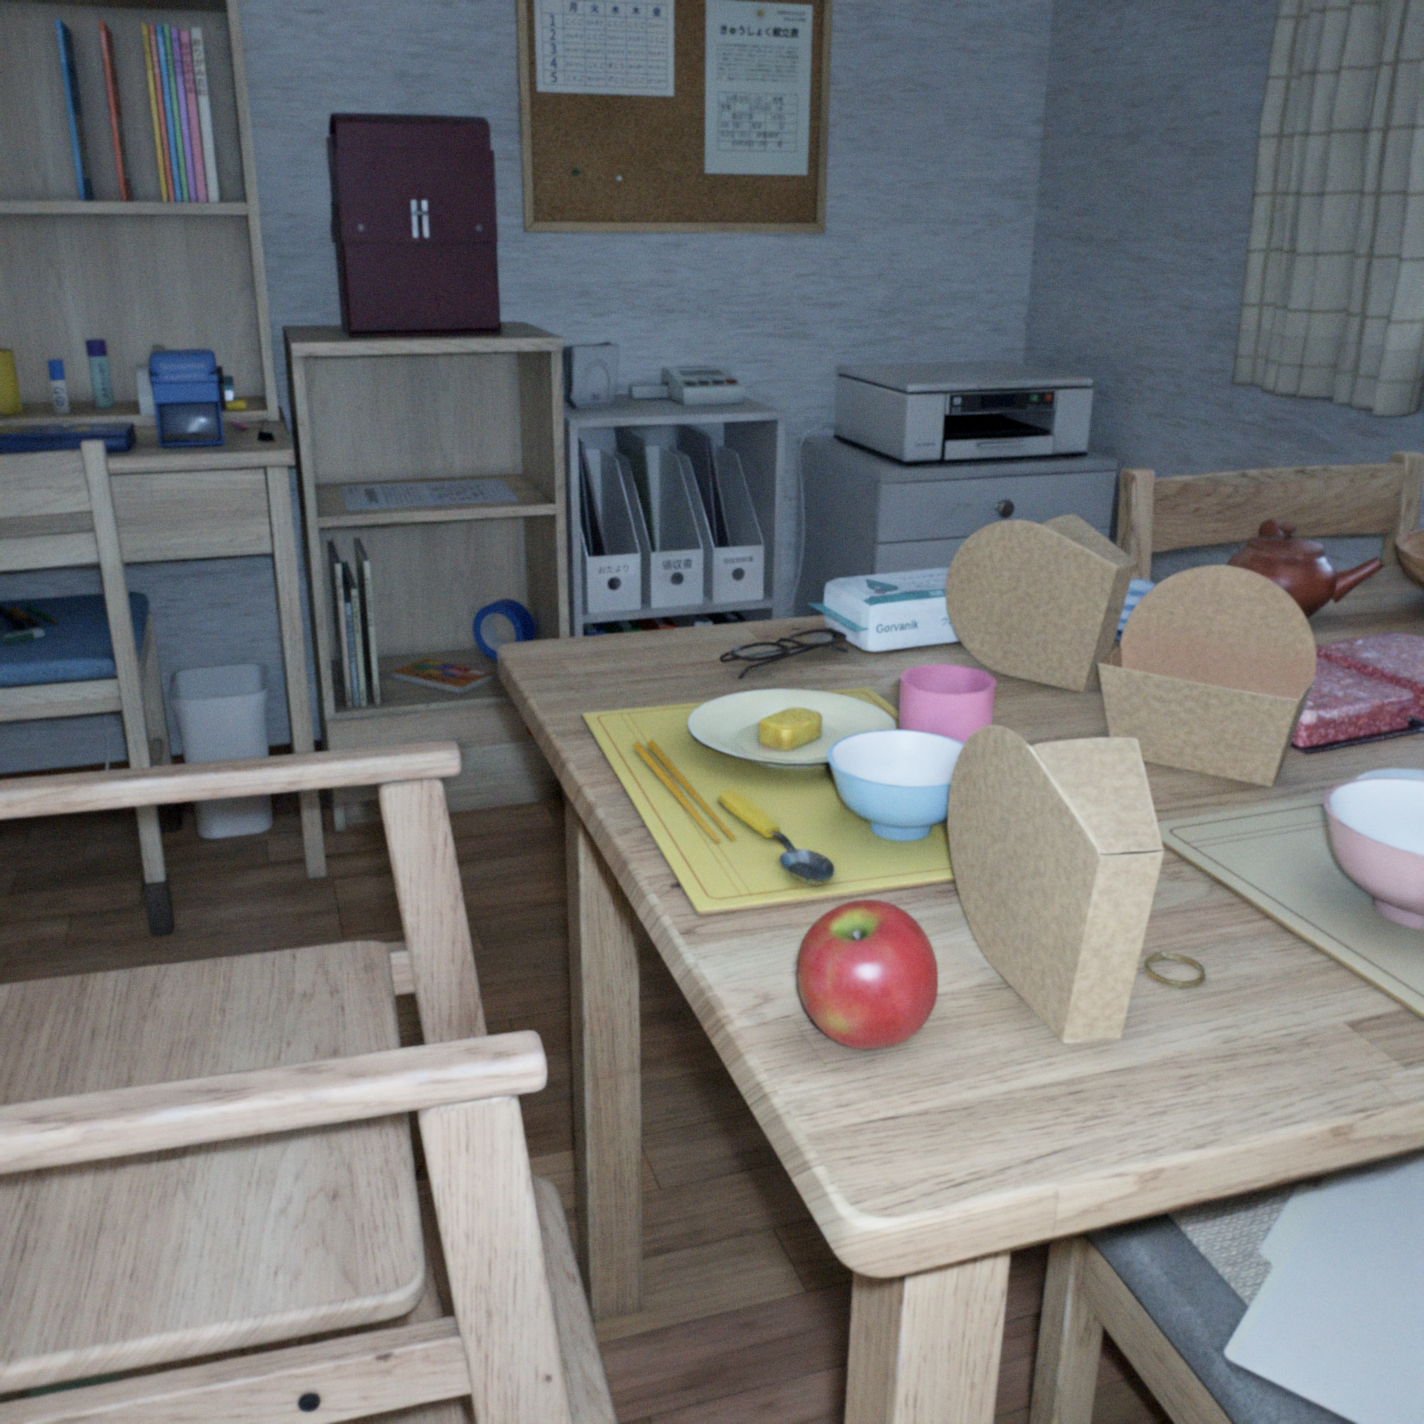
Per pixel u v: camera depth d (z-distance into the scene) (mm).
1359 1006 717
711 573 2683
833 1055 671
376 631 2807
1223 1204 981
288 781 1071
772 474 2655
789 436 2978
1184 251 2538
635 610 2642
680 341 2835
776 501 2654
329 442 2658
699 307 2824
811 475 2924
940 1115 628
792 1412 1357
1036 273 3010
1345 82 1966
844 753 917
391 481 2706
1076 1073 659
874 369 2812
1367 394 2007
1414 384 1951
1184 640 1035
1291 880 842
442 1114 708
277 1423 747
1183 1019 704
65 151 2364
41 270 2411
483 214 2349
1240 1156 613
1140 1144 610
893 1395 672
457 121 2302
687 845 880
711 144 2711
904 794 848
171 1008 1034
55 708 2106
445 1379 767
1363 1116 632
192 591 2690
